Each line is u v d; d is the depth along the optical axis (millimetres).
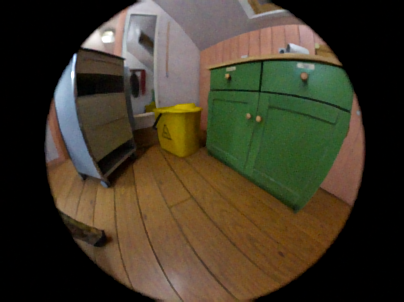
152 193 583
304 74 253
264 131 506
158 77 1147
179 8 641
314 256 190
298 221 389
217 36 903
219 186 667
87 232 196
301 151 373
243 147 638
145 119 1270
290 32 413
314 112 289
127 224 382
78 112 314
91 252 186
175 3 569
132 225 385
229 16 592
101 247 234
